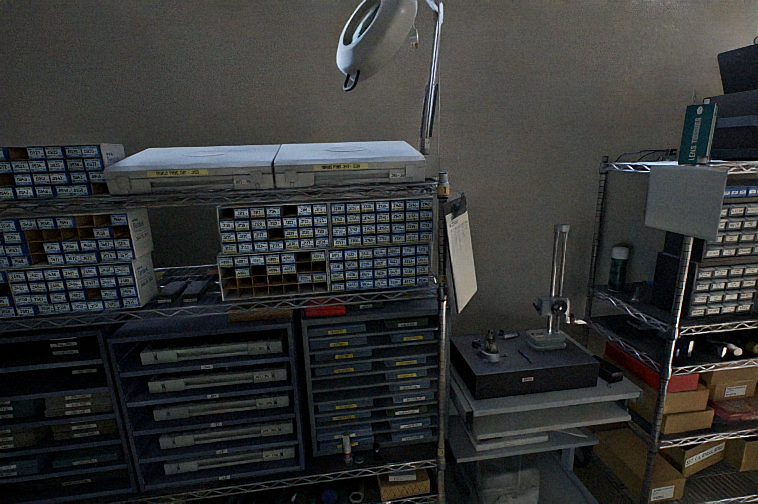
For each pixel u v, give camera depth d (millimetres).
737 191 1304
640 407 1601
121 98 1494
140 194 1096
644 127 1806
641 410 1597
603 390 1397
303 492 1404
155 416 1239
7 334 1097
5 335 1091
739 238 1336
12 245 1012
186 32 1470
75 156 1009
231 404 1264
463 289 1154
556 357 1434
